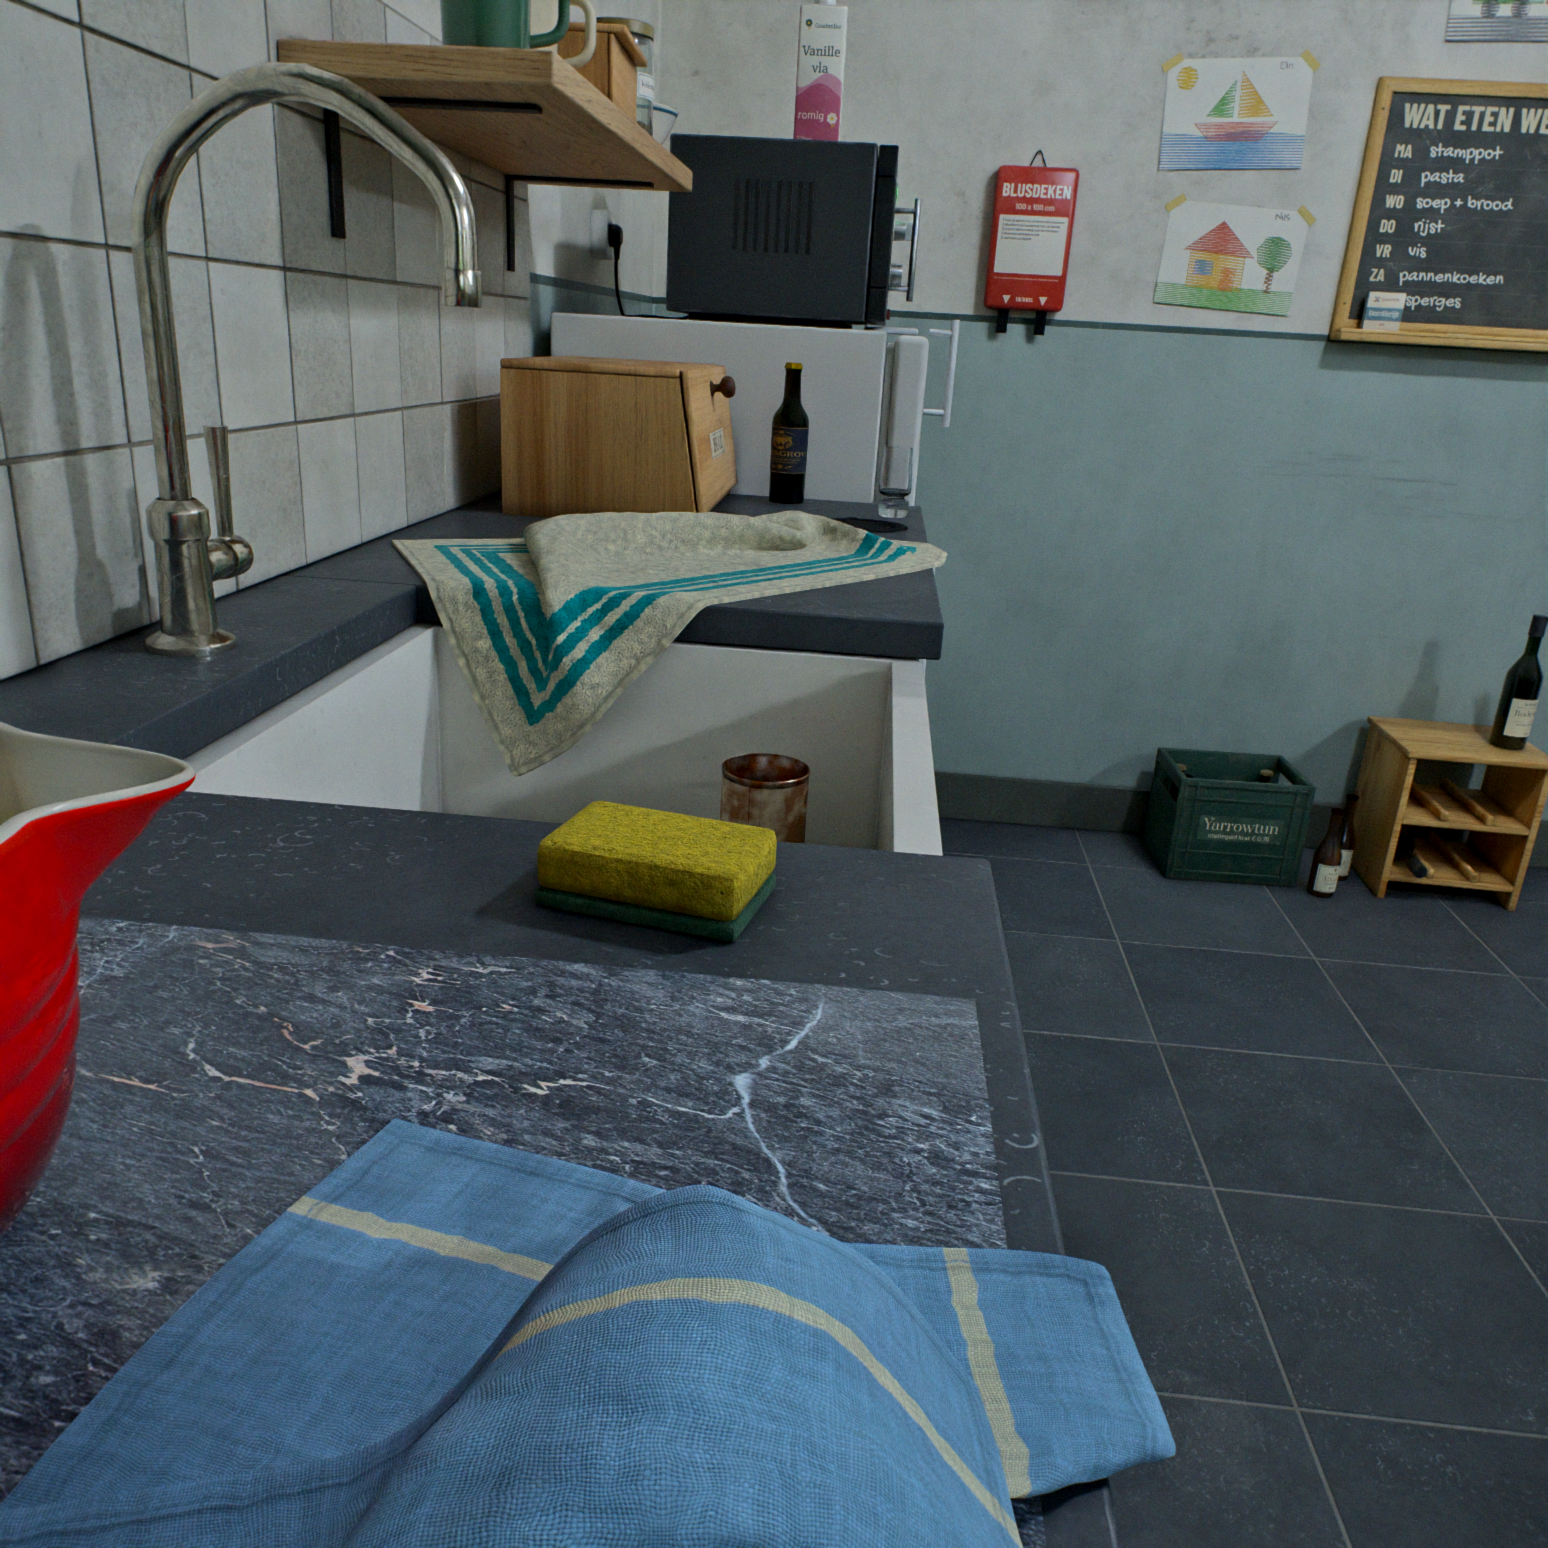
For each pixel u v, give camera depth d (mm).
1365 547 2881
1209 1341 1530
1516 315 2682
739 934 506
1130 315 2762
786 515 1421
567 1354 209
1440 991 2434
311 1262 317
